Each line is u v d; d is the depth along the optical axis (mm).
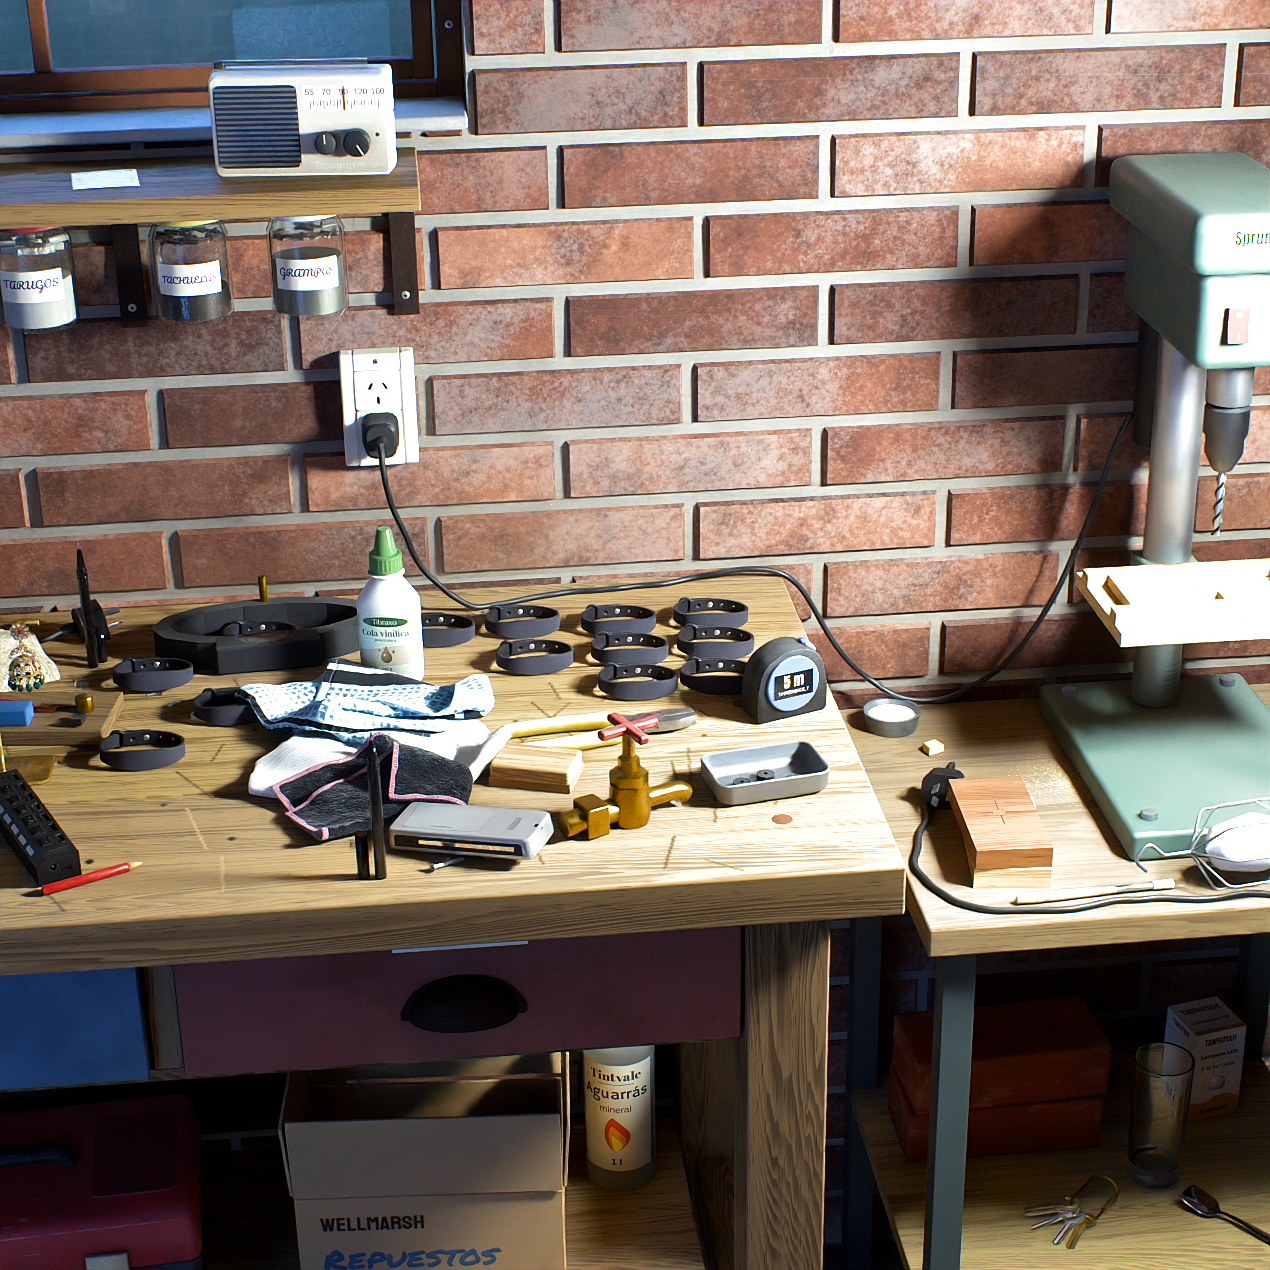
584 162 2185
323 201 2003
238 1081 2571
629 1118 2422
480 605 2289
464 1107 2403
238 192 2000
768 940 1887
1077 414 2348
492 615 2256
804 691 2050
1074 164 2233
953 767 2274
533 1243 2247
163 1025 1890
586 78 2152
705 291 2253
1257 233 1977
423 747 1989
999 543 2398
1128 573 2216
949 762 2288
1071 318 2297
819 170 2218
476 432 2282
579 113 2165
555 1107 2407
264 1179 2491
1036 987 2623
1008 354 2307
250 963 1853
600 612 2260
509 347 2250
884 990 2604
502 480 2306
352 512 2311
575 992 1896
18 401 2221
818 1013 1922
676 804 1915
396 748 1913
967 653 2439
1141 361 2258
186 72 2196
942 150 2215
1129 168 2159
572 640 2222
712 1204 2474
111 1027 1864
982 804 2156
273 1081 2575
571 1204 2443
